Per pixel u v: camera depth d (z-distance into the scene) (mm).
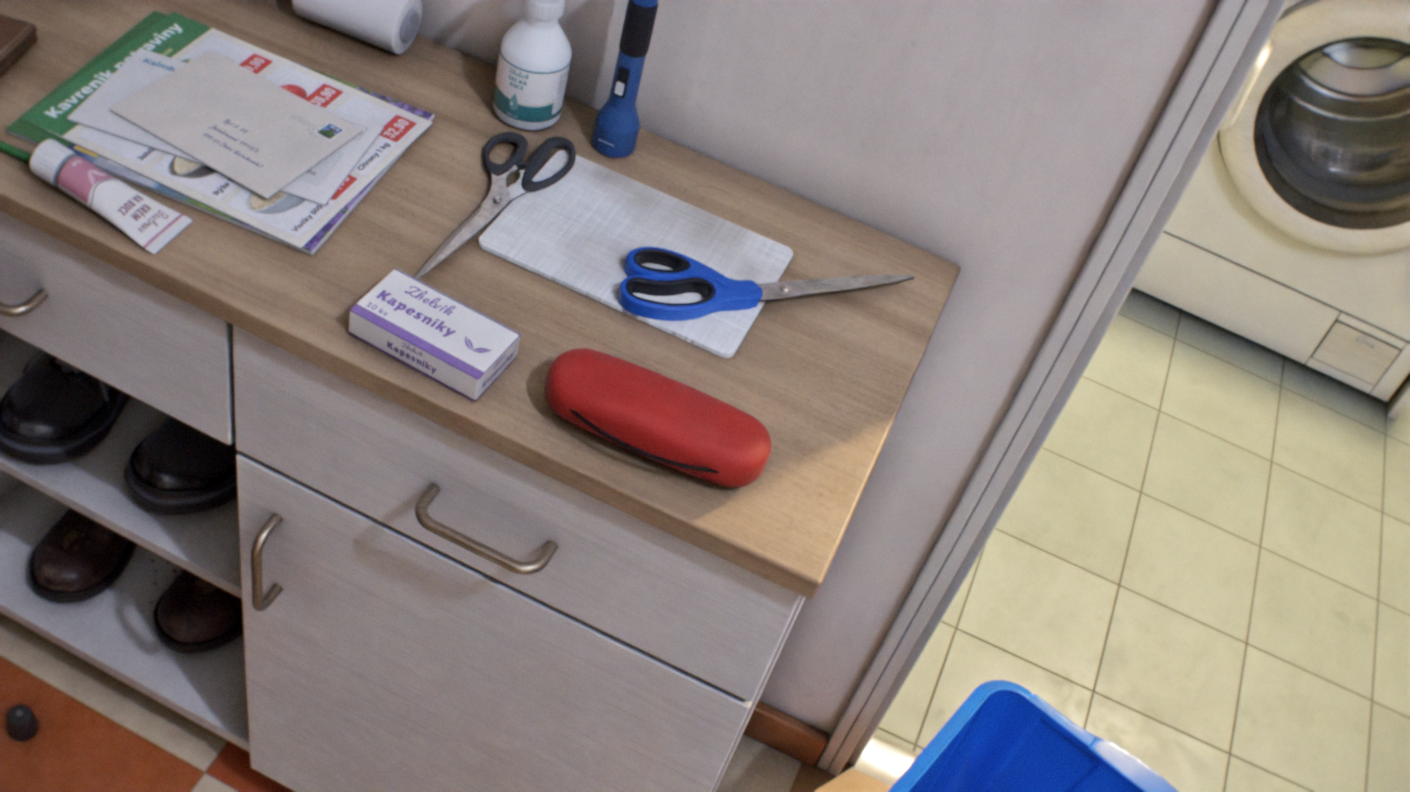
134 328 1049
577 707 1126
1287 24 2029
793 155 1176
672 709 1076
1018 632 1885
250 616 1248
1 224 1038
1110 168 1069
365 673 1228
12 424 1313
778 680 1622
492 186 1103
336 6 1186
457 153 1137
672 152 1196
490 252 1062
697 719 1071
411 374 961
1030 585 1947
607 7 1158
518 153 1135
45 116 1060
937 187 1141
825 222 1173
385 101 1159
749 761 1666
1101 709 1823
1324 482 2225
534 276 1054
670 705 1073
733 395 1011
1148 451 2188
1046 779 1301
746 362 1037
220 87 1120
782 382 1030
